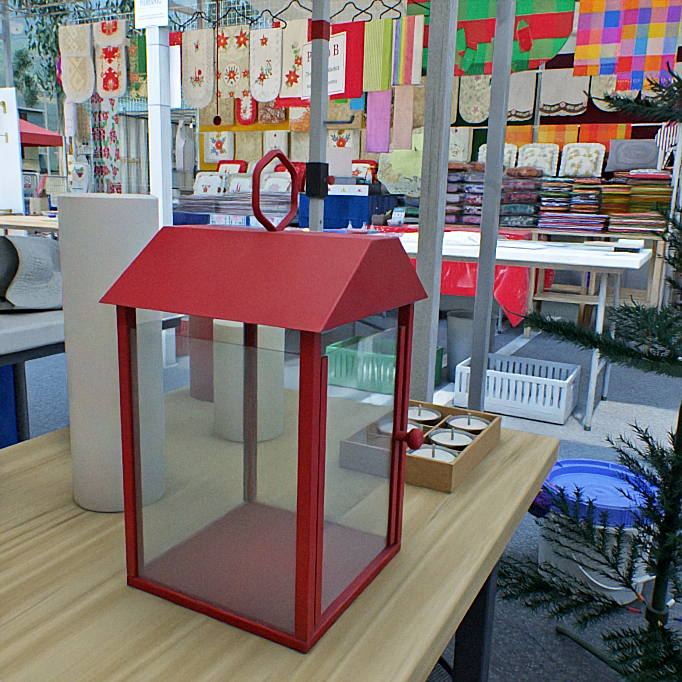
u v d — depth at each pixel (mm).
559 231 4666
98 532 411
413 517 443
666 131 4947
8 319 1108
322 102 1567
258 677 292
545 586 1229
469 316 3725
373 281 306
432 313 1671
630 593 1657
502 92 1623
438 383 3560
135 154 13379
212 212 6176
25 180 11280
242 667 298
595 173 6548
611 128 6581
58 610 334
